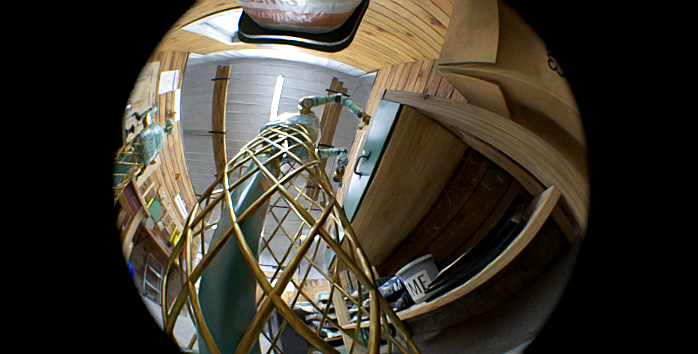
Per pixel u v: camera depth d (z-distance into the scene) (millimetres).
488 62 89
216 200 144
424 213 774
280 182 188
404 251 922
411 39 585
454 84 222
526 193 274
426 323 548
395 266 973
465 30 99
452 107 224
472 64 129
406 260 885
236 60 1557
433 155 522
